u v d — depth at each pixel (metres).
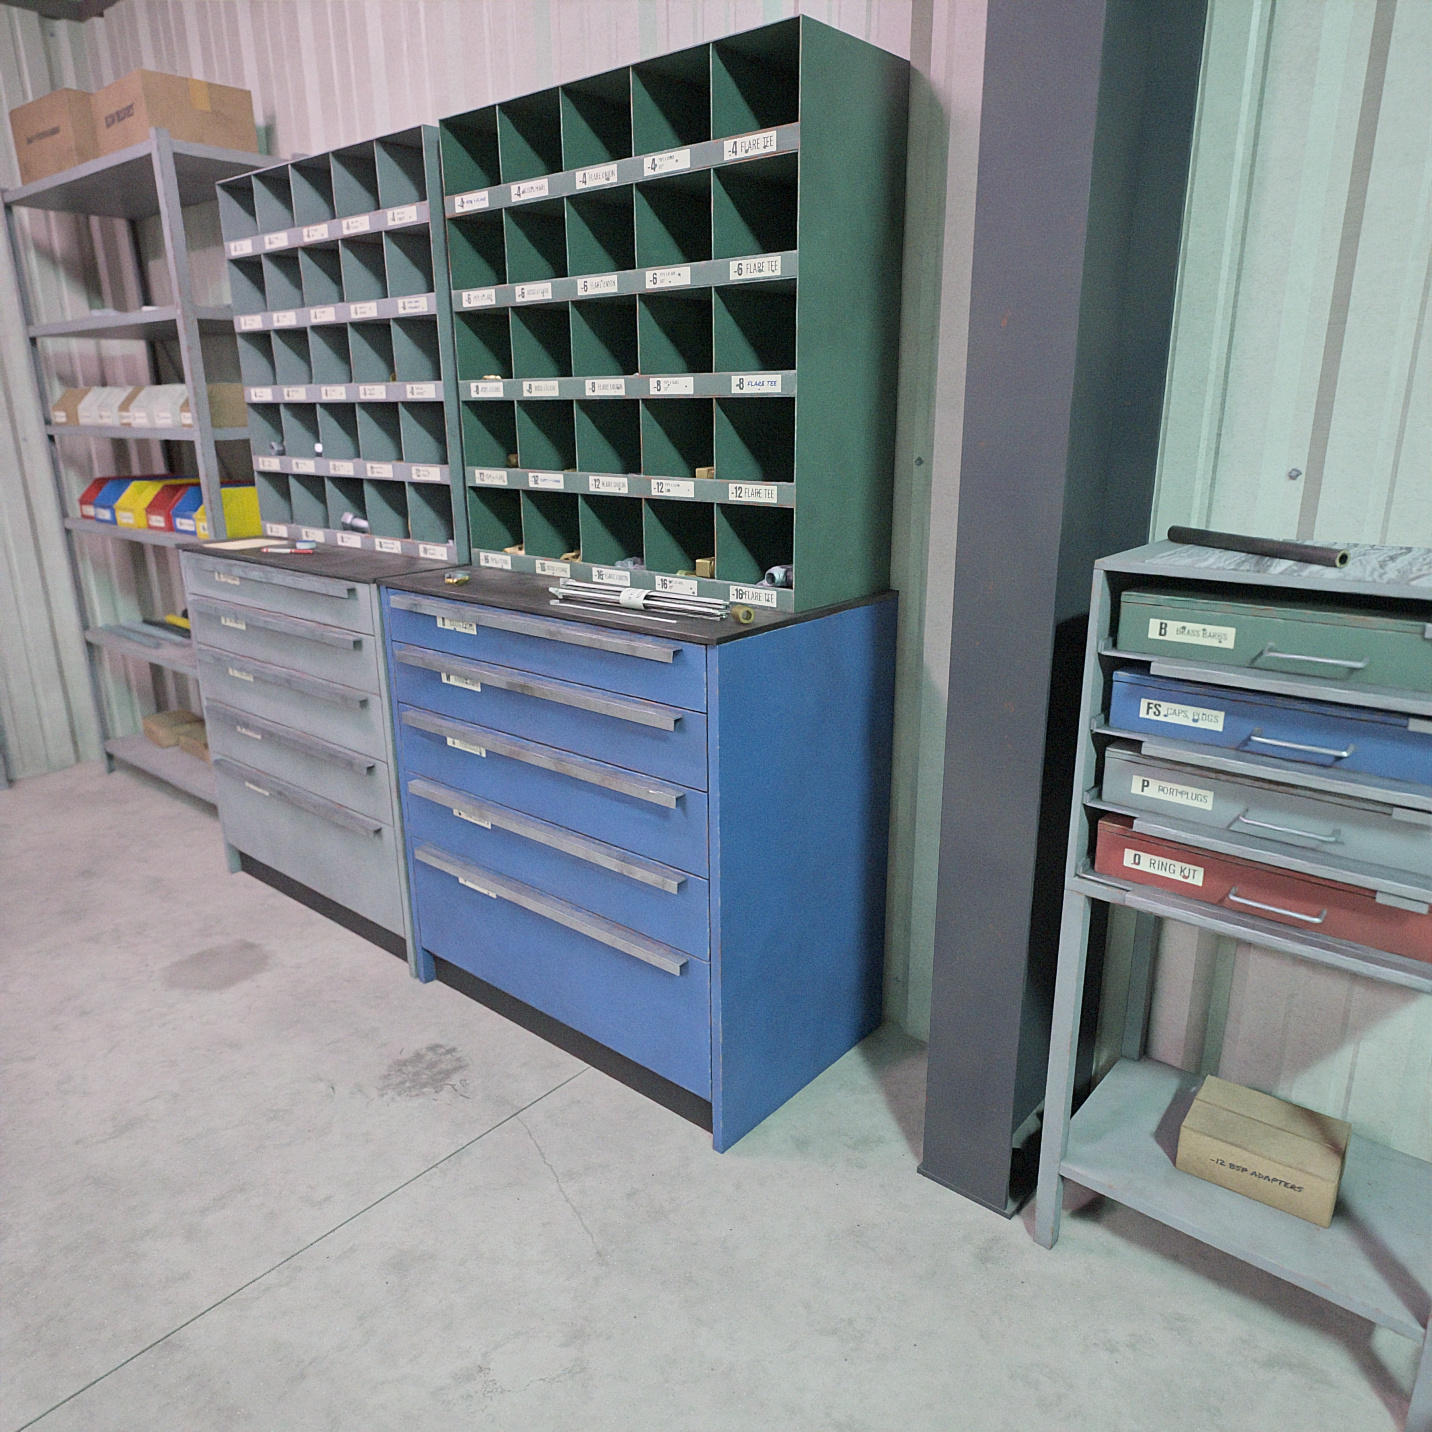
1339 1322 1.502
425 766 2.184
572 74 2.196
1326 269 1.442
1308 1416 1.366
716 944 1.730
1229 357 1.523
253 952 2.539
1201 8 1.441
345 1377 1.431
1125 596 1.353
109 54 3.470
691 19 1.980
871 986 2.153
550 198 1.899
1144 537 1.642
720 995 1.752
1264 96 1.426
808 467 1.708
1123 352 1.602
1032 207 1.317
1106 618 1.382
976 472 1.443
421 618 2.073
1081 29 1.237
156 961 2.503
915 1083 2.028
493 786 2.041
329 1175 1.803
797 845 1.848
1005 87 1.307
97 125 2.882
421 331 2.345
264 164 2.764
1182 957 1.766
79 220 3.607
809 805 1.854
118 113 2.773
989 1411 1.374
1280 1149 1.496
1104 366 1.574
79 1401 1.403
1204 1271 1.590
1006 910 1.565
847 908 2.021
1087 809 1.457
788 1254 1.626
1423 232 1.352
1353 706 1.218
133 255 3.549
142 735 3.817
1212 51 1.454
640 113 1.755
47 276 3.547
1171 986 1.789
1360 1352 1.456
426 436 2.401
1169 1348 1.463
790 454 1.946
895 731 2.054
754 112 1.714
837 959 2.027
